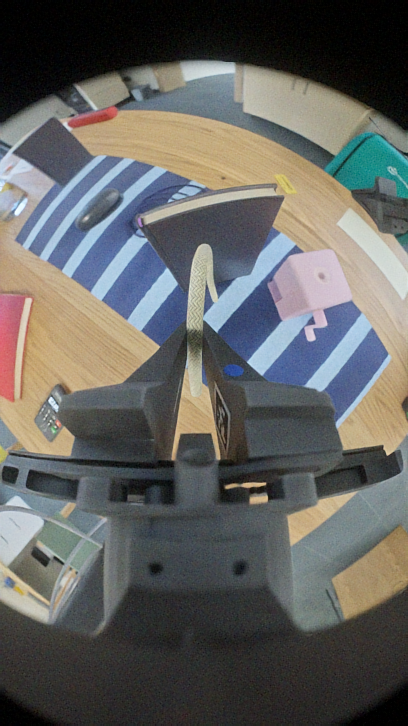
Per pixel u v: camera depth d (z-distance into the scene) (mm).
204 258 99
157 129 175
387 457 66
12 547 1139
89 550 550
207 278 219
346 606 1105
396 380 300
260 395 53
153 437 64
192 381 139
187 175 233
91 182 235
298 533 416
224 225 131
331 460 50
